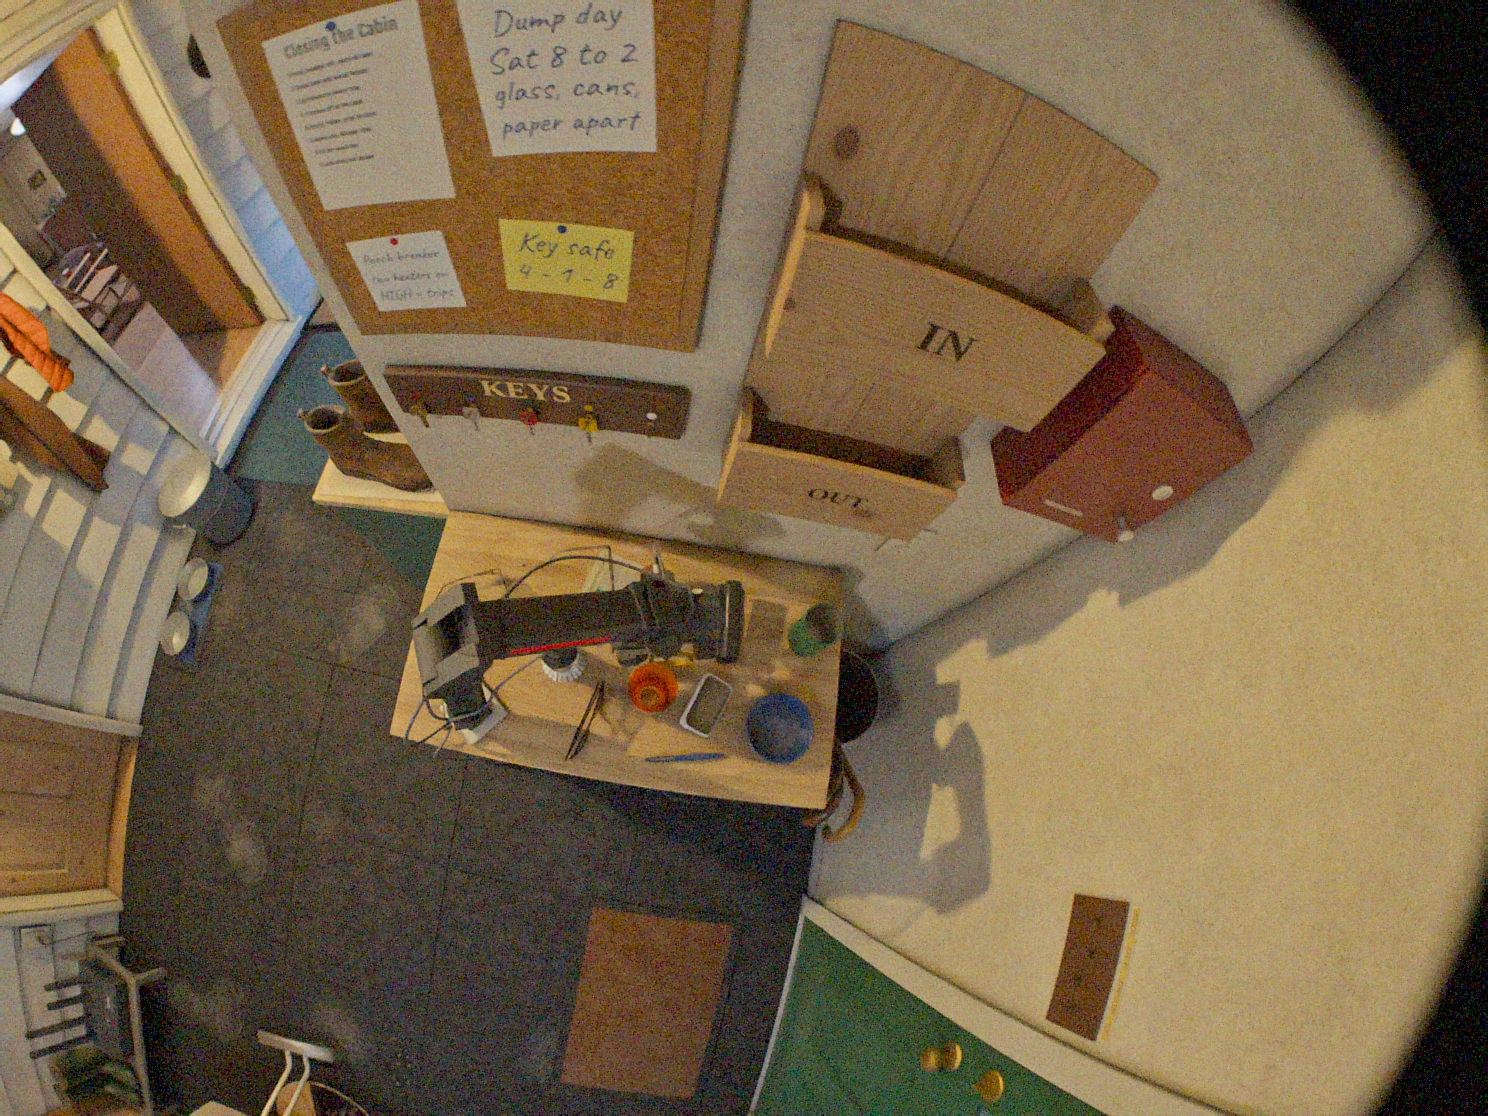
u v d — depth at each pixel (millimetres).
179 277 1776
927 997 726
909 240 314
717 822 1623
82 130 712
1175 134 105
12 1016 594
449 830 1615
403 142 284
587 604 557
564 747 872
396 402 681
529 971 1467
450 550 984
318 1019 1364
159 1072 1150
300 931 1476
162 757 1656
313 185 316
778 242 364
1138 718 468
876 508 588
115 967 1148
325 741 1701
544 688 903
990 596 902
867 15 153
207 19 127
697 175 305
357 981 1429
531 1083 1324
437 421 720
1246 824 244
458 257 410
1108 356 302
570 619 538
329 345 2294
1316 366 148
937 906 835
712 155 286
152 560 1724
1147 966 308
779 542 914
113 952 1306
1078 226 228
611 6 176
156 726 1696
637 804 1645
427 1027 1385
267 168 300
